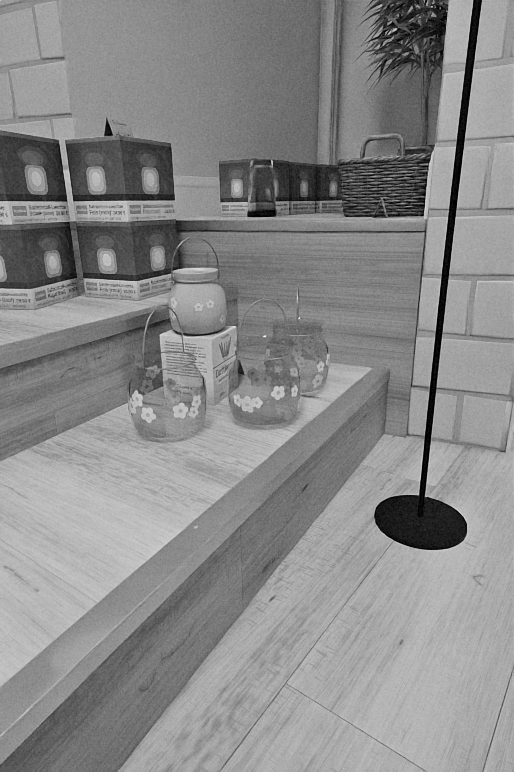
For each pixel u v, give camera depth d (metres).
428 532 0.837
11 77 1.399
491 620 0.677
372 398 1.085
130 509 0.646
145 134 1.542
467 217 1.010
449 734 0.537
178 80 1.606
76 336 0.859
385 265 1.097
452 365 1.107
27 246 1.023
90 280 1.180
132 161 1.080
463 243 1.026
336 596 0.720
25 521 0.627
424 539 0.823
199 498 0.667
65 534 0.600
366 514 0.906
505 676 0.600
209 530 0.598
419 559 0.792
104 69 1.398
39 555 0.566
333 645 0.642
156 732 0.543
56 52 1.311
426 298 1.087
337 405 0.958
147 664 0.523
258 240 1.211
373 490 0.981
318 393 1.026
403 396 1.167
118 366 0.959
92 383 0.910
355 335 1.174
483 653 0.629
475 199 0.994
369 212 1.329
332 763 0.511
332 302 1.175
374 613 0.690
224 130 1.808
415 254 1.063
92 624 0.469
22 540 0.592
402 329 1.122
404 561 0.788
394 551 0.810
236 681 0.597
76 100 1.349
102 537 0.593
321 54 2.169
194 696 0.580
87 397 0.904
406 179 1.252
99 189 1.101
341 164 1.318
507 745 0.527
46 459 0.779
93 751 0.471
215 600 0.625
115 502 0.662
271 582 0.749
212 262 1.284
